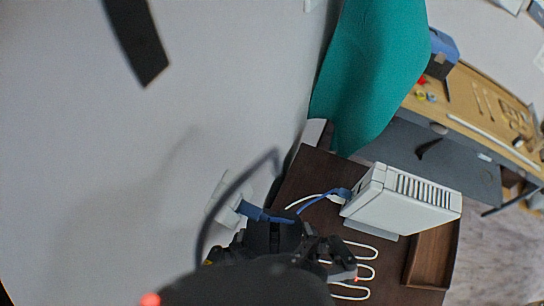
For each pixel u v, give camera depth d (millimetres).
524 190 1177
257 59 167
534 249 861
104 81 51
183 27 79
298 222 246
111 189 65
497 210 988
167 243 118
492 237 1040
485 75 900
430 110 693
